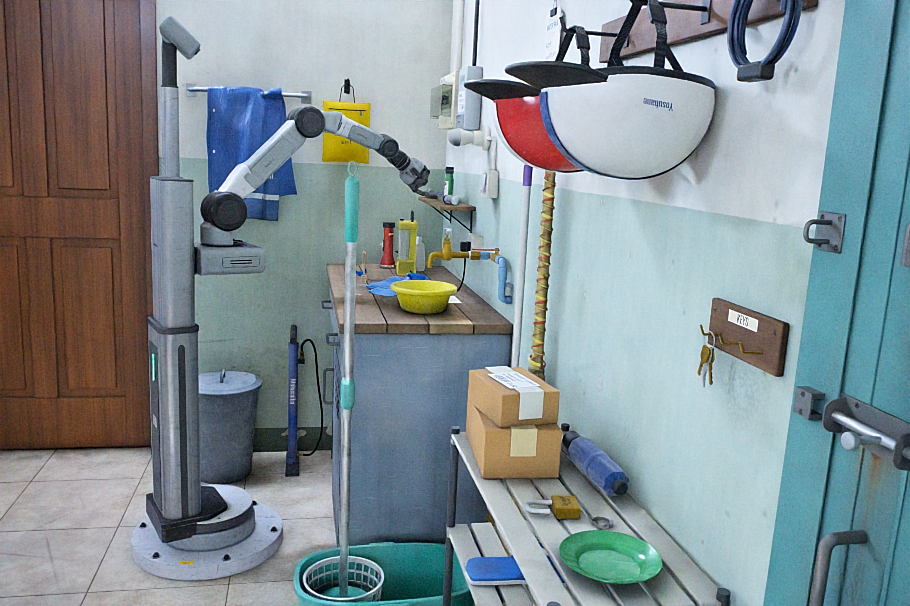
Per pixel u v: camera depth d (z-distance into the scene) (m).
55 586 2.220
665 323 1.270
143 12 2.849
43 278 3.046
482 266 2.545
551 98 1.071
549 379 1.854
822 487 0.878
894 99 0.783
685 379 1.202
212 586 2.267
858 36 0.827
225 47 2.942
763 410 0.998
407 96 3.120
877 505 0.804
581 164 1.107
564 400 1.748
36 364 3.103
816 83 0.900
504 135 1.370
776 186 0.976
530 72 1.044
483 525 1.675
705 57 1.151
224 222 2.301
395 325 2.092
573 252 1.701
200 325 3.127
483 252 2.281
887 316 0.794
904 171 0.769
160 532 2.324
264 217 2.985
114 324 3.144
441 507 2.236
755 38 1.023
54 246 3.041
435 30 3.092
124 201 3.052
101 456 3.147
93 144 2.992
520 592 1.423
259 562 2.396
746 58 0.978
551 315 1.845
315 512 2.764
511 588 1.435
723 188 1.099
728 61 1.088
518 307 1.980
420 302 2.201
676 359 1.231
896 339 0.781
